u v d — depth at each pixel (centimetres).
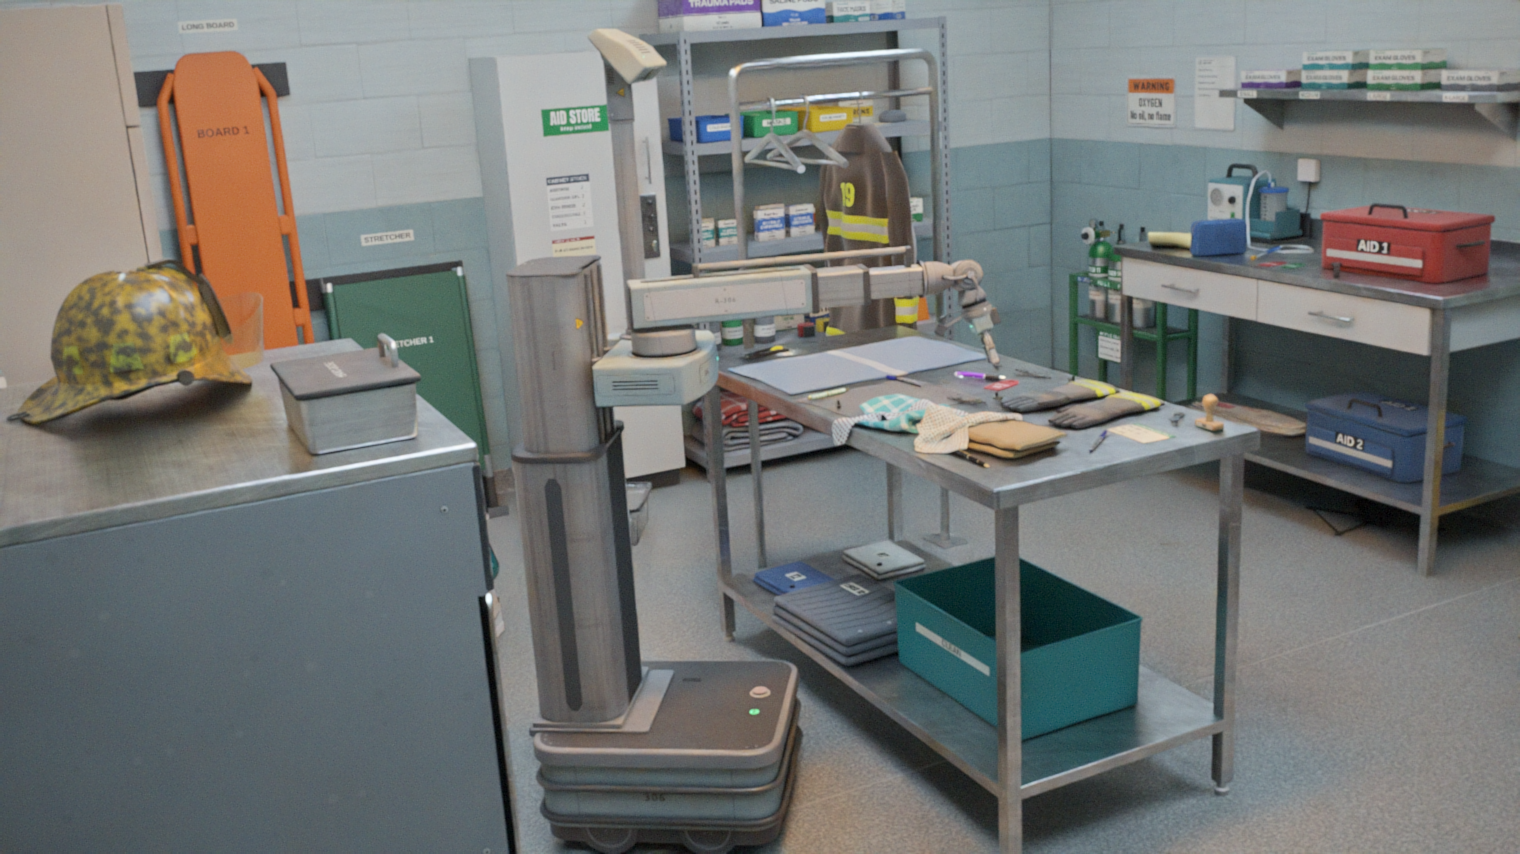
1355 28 507.8
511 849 198.7
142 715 172.6
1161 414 324.6
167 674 172.9
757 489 465.4
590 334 306.6
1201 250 514.5
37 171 305.2
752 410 458.4
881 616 373.4
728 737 315.5
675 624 447.1
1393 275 454.7
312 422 181.4
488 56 550.7
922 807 333.7
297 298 536.0
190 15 501.4
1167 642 412.9
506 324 560.7
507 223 535.9
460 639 188.8
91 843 173.0
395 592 183.5
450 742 191.2
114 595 168.2
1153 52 602.7
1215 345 598.8
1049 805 331.1
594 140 536.9
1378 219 456.2
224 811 179.5
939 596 366.0
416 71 539.9
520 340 303.2
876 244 451.4
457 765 192.4
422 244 554.7
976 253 669.8
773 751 310.4
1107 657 326.2
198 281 223.1
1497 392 480.5
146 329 211.9
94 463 185.5
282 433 194.8
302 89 523.3
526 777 358.4
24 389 232.7
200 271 520.9
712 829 315.6
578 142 534.3
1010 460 297.5
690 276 309.1
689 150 550.3
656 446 575.1
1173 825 319.6
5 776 167.0
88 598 167.0
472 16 544.8
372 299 538.5
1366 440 477.5
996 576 290.1
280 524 175.1
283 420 201.9
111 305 210.5
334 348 250.3
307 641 179.7
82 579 166.2
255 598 175.7
